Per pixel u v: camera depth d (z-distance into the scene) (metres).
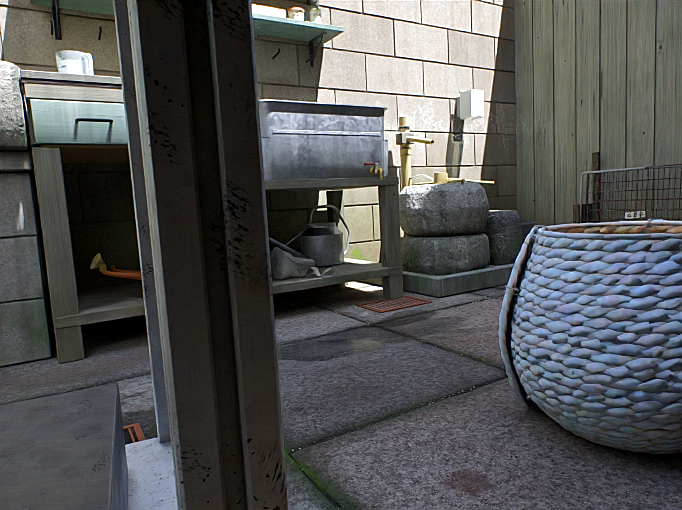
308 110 1.814
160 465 0.544
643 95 2.513
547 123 3.002
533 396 0.852
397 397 1.057
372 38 2.577
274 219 2.351
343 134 1.902
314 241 2.175
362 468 0.787
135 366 1.367
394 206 2.031
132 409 1.073
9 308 1.422
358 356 1.348
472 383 1.112
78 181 1.911
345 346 1.447
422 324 1.642
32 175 1.594
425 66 2.777
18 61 1.780
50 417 0.447
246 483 0.186
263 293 0.181
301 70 2.371
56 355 1.520
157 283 0.189
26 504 0.314
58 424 0.431
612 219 2.580
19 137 1.332
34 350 1.461
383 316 1.781
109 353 1.508
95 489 0.327
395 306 1.911
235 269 0.176
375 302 2.014
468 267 2.219
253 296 0.180
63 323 1.421
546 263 0.820
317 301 2.113
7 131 1.314
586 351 0.731
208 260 0.179
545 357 0.787
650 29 2.452
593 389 0.726
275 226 2.356
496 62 3.072
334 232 2.199
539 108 3.039
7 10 1.753
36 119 1.351
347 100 2.522
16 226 1.417
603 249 0.740
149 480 0.516
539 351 0.797
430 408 0.995
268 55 2.282
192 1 0.170
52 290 1.404
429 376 1.170
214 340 0.182
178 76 0.163
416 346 1.409
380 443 0.864
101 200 1.951
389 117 2.669
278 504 0.191
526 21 3.053
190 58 0.171
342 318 1.789
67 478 0.342
